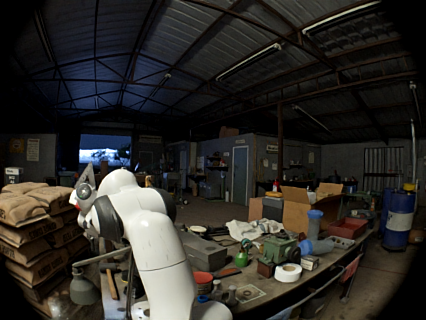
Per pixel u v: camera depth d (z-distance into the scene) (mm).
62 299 965
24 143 4061
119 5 3007
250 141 7163
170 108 9816
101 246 1329
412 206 1976
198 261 1169
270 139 7397
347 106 5229
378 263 1997
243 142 7492
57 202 1303
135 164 13865
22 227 868
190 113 10077
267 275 1031
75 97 7538
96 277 1646
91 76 6098
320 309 1460
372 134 6172
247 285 967
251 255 1379
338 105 5402
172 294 335
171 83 7314
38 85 4814
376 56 2813
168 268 353
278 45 3777
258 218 2801
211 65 5523
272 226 1861
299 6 2639
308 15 2760
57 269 1161
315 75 4251
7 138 3729
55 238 1211
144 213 434
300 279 966
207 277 931
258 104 7250
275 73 5057
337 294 1638
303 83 5054
